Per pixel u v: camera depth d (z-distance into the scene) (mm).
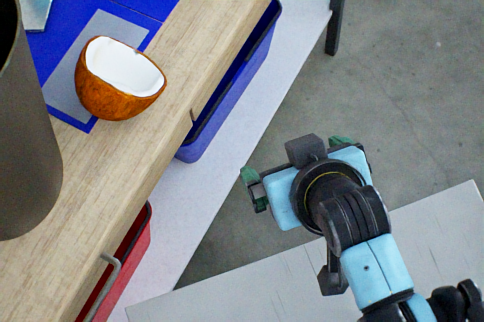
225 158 1564
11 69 567
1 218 729
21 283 788
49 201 797
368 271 505
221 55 904
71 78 881
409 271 852
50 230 810
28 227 796
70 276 789
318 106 1844
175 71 879
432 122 1813
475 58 1878
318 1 1705
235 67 1643
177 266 1479
